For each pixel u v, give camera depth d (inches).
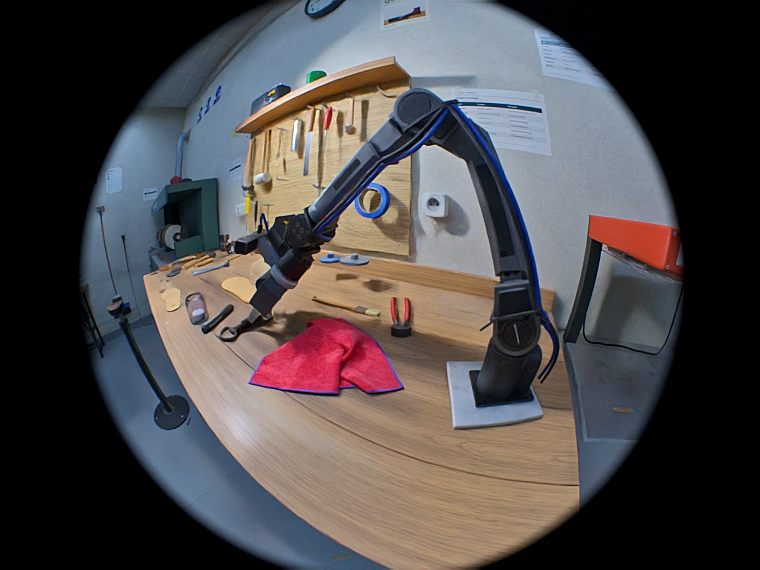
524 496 5.12
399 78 21.36
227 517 17.08
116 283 52.97
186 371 11.61
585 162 15.35
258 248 17.07
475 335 18.57
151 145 53.26
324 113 28.39
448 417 10.78
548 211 19.95
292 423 10.01
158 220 70.72
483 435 9.20
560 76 12.32
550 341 16.49
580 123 13.76
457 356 16.04
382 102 24.06
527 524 3.80
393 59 17.24
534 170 19.28
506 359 10.05
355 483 7.02
